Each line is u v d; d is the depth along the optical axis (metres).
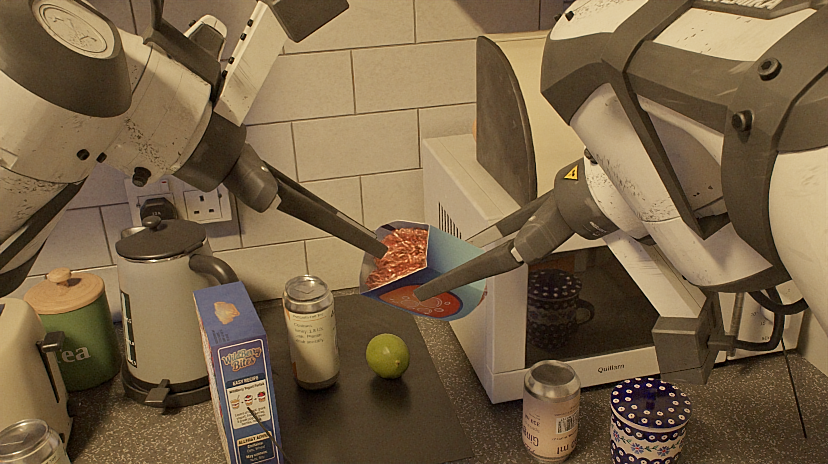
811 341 1.097
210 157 0.528
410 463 0.919
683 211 0.361
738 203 0.236
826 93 0.199
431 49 1.177
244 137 0.544
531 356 0.986
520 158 0.910
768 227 0.228
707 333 0.547
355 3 1.122
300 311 0.990
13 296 1.183
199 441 0.970
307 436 0.970
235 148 0.537
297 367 1.036
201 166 0.530
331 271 1.296
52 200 0.415
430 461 0.921
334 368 1.047
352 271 1.305
